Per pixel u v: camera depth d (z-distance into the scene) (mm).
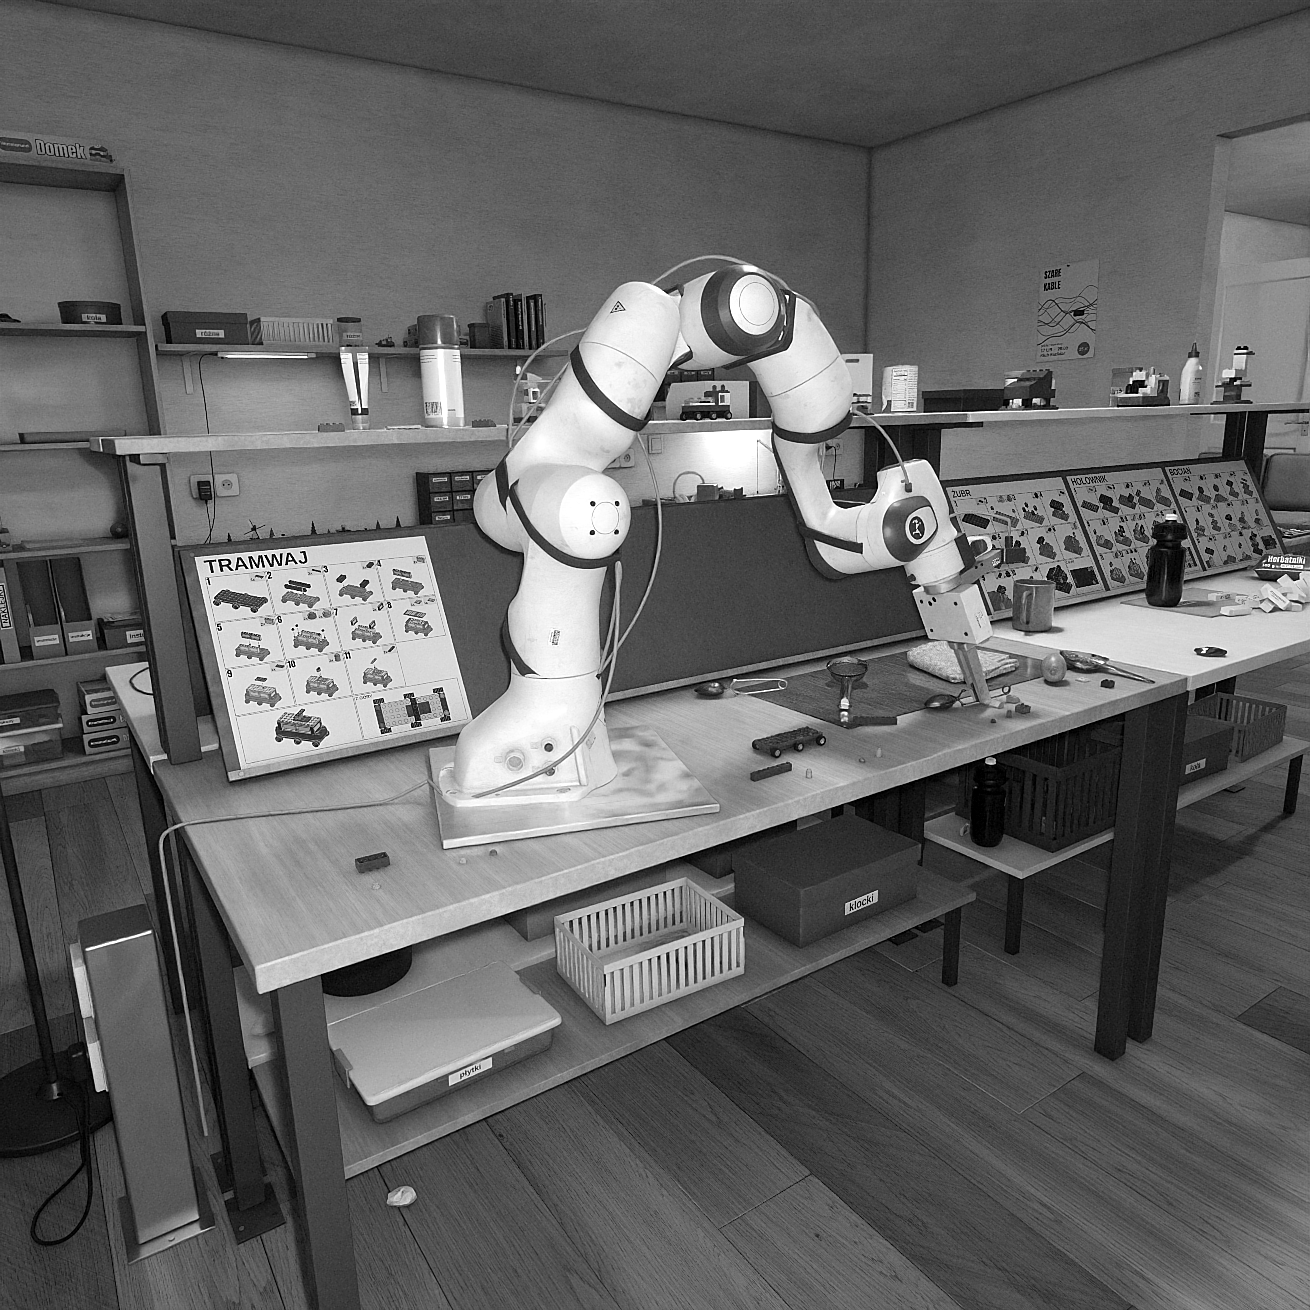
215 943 1411
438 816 1116
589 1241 1444
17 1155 1634
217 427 3688
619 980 1592
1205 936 2223
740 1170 1571
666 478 4870
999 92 4333
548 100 4174
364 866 1000
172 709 1321
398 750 1372
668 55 3784
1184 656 1768
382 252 3907
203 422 3658
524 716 1155
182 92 3428
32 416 3335
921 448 2073
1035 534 2242
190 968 2198
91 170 3062
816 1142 1627
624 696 1568
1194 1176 1536
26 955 1691
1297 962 2111
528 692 1158
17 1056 1905
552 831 1079
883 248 5244
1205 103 3815
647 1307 1335
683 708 1533
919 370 5169
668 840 1066
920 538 1350
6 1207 1535
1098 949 2181
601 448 1157
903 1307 1325
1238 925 2266
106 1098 1745
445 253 4048
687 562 1724
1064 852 2171
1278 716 2787
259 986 839
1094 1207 1481
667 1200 1515
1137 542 2437
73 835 2935
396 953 1718
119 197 3273
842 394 1266
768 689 1618
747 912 1930
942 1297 1339
